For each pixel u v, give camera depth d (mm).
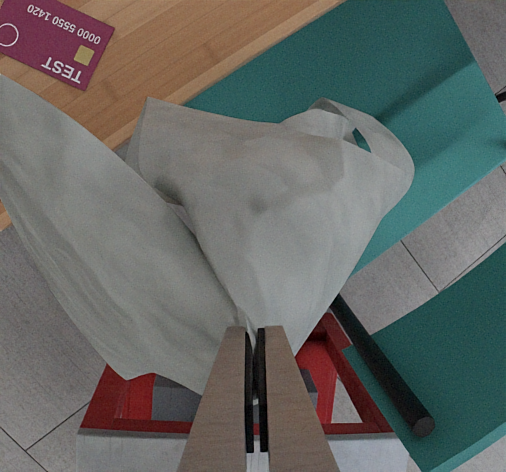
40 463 946
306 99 739
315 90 744
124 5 402
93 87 394
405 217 802
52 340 966
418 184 809
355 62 766
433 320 610
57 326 971
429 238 1305
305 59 737
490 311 594
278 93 723
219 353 141
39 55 375
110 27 397
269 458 118
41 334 957
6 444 920
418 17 803
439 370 539
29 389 943
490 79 1362
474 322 587
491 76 1363
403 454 655
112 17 399
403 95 797
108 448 512
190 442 110
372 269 1248
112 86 400
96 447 507
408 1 796
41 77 377
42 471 947
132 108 407
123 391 627
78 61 388
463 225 1341
